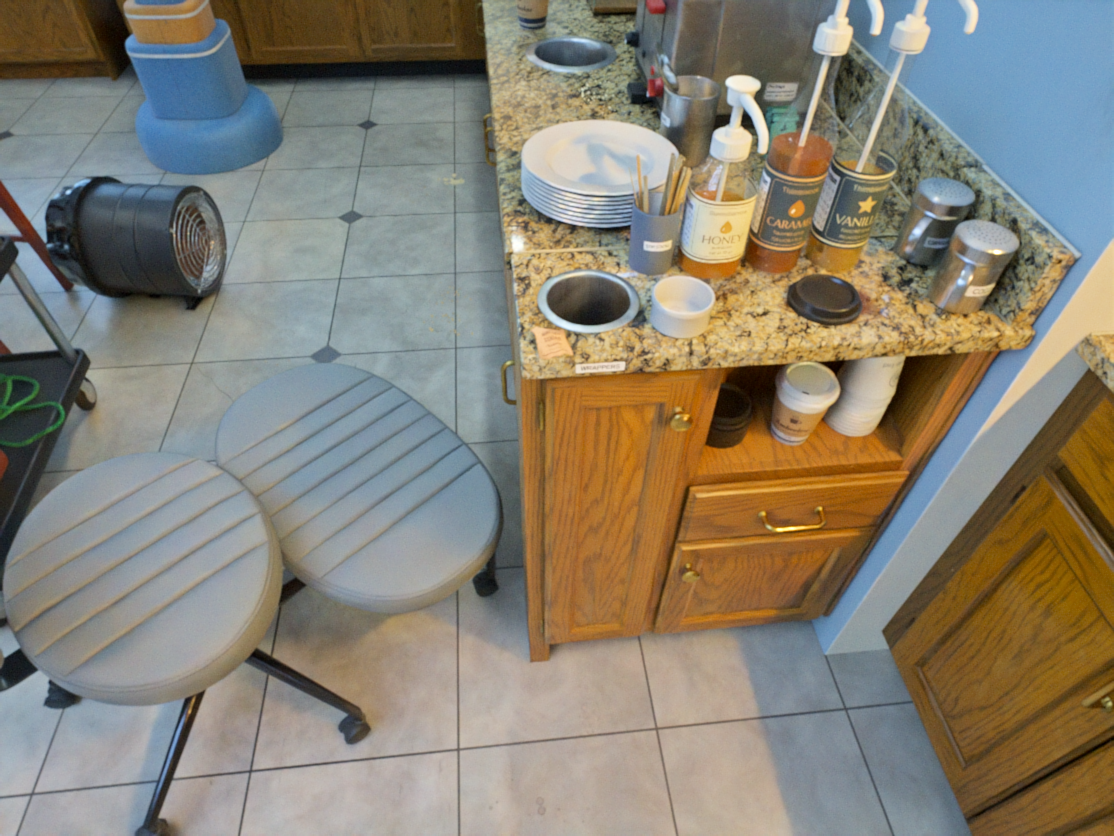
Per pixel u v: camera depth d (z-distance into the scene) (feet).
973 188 2.987
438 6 10.897
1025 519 3.291
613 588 4.155
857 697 4.791
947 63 3.270
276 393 5.014
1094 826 3.045
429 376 6.880
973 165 3.061
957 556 3.907
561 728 4.619
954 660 3.901
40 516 3.849
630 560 3.945
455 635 5.049
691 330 2.712
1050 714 3.216
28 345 7.091
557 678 4.847
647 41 4.114
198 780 4.368
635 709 4.711
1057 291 2.721
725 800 4.341
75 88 11.316
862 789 4.396
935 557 4.082
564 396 2.878
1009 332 2.806
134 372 6.849
